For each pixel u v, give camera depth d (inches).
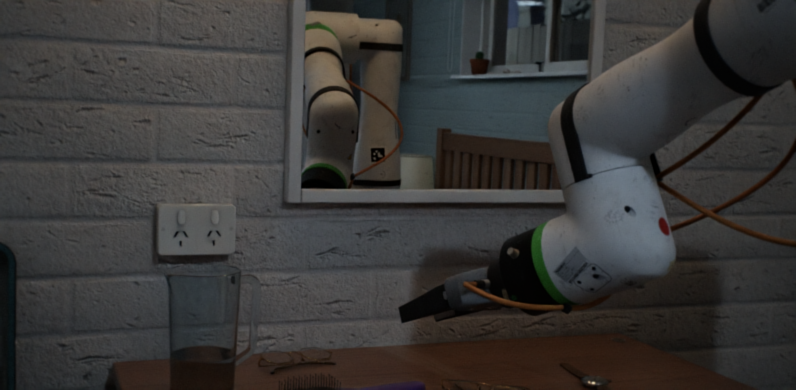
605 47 67.60
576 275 42.40
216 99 58.40
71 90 55.47
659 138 40.23
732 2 34.49
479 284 45.68
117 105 56.49
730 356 74.48
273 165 60.18
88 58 55.58
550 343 65.84
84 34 55.35
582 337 67.97
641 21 68.40
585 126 41.77
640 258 40.75
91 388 57.75
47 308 56.28
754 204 73.73
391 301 63.96
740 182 73.04
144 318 58.30
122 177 56.95
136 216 57.52
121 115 56.54
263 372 56.20
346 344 63.15
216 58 58.13
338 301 62.61
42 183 55.41
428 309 48.22
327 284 62.21
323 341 62.56
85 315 57.07
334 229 61.97
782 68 34.34
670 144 70.43
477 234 65.67
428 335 65.20
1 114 54.28
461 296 46.29
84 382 57.49
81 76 55.55
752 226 73.87
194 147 58.24
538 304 43.61
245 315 60.49
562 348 64.59
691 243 72.06
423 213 64.07
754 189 44.52
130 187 57.17
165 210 56.70
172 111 57.55
